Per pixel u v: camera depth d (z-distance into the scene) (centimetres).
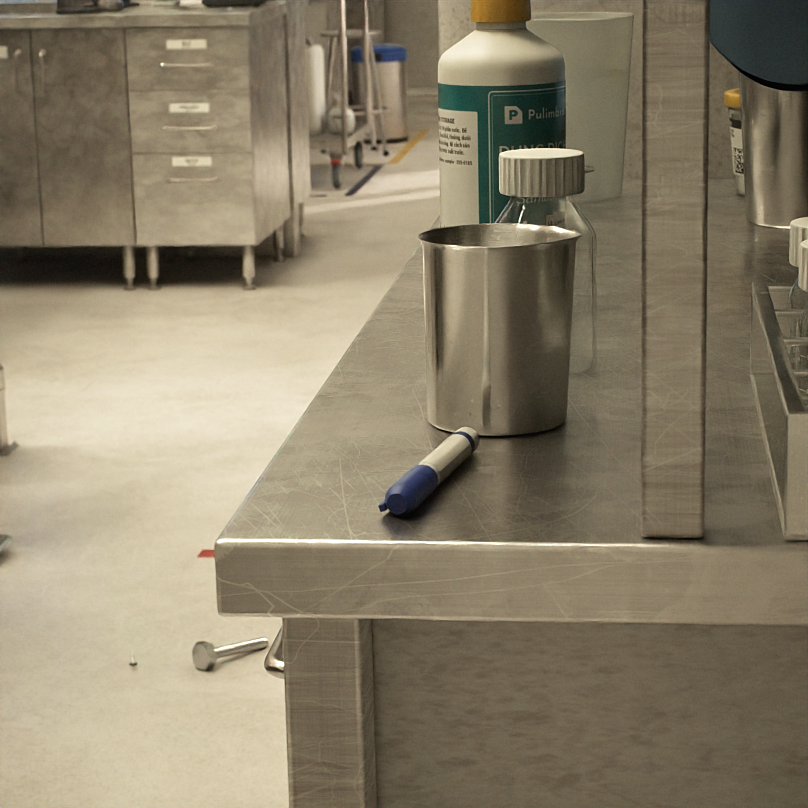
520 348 117.6
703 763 105.6
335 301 660.1
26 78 672.4
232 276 710.4
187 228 677.8
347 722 102.8
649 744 105.7
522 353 117.7
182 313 645.9
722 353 139.6
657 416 97.4
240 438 489.4
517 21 153.2
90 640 354.4
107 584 384.1
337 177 924.1
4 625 363.0
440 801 107.7
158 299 670.7
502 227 124.2
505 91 151.5
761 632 103.7
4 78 673.3
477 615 99.7
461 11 240.7
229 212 675.0
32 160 678.5
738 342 143.0
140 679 335.7
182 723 316.9
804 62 155.3
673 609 98.5
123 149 674.2
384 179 960.3
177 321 633.3
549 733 106.2
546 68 152.3
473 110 152.4
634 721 105.5
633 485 108.2
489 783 107.2
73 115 673.5
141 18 660.6
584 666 105.1
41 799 290.7
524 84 151.6
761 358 131.3
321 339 601.4
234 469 462.0
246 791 291.8
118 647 350.7
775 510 103.1
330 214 852.1
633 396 127.9
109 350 592.9
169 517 426.2
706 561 97.8
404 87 1108.5
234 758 303.3
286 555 100.1
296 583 100.4
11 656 347.6
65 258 756.5
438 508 104.8
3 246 686.5
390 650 106.1
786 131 188.8
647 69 93.8
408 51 1331.9
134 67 667.6
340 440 118.8
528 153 132.4
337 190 925.8
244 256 682.2
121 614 367.3
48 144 676.6
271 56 702.5
